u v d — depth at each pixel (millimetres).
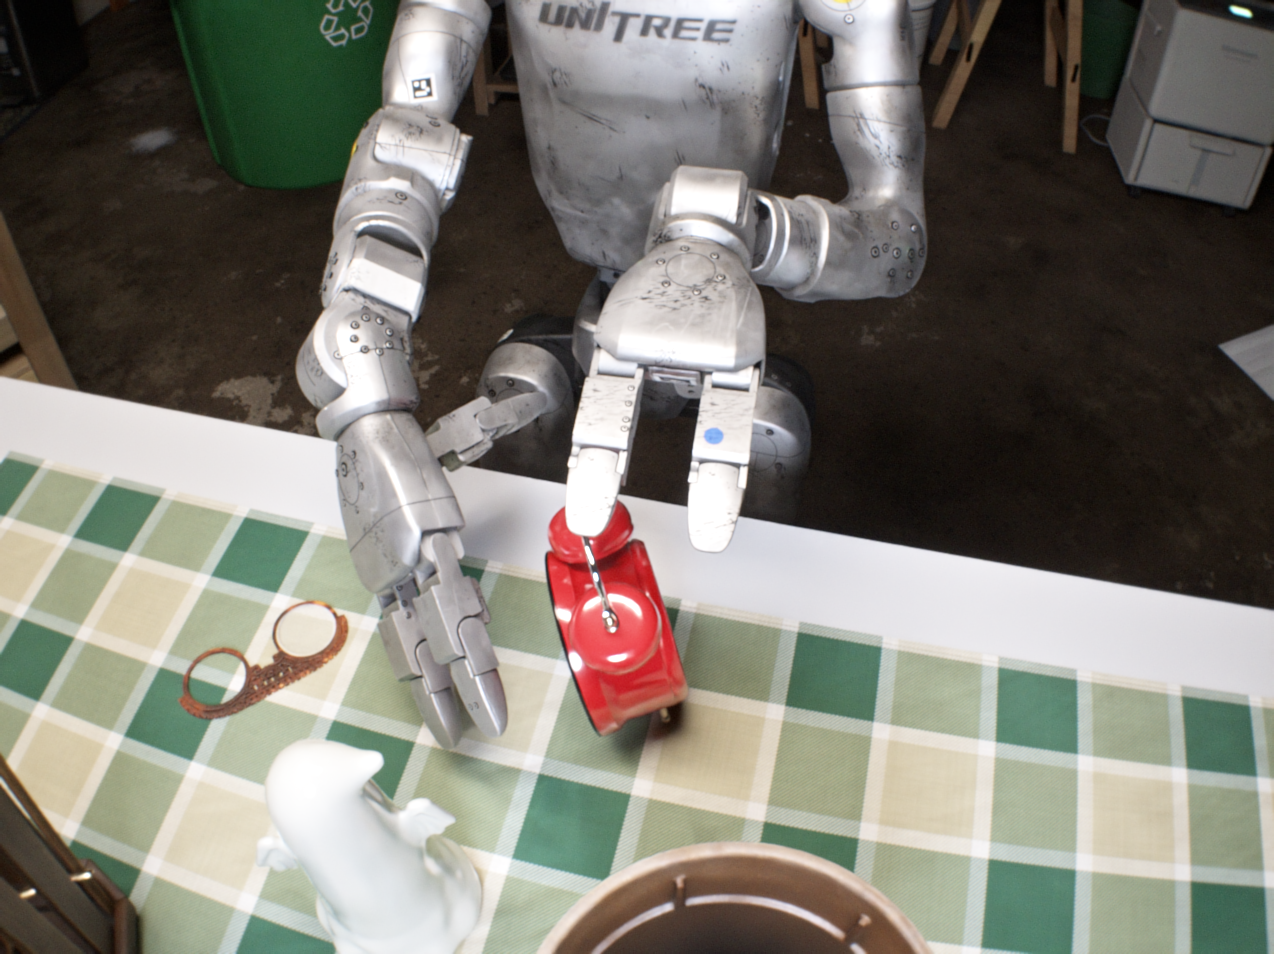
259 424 1865
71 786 527
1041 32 3247
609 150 711
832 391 1934
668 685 510
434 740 563
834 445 1837
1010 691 585
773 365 921
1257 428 1885
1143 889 493
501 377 929
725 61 638
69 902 392
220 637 606
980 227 2339
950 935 483
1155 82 2203
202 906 485
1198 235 2374
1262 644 602
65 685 575
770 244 605
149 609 618
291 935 479
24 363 1348
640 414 931
